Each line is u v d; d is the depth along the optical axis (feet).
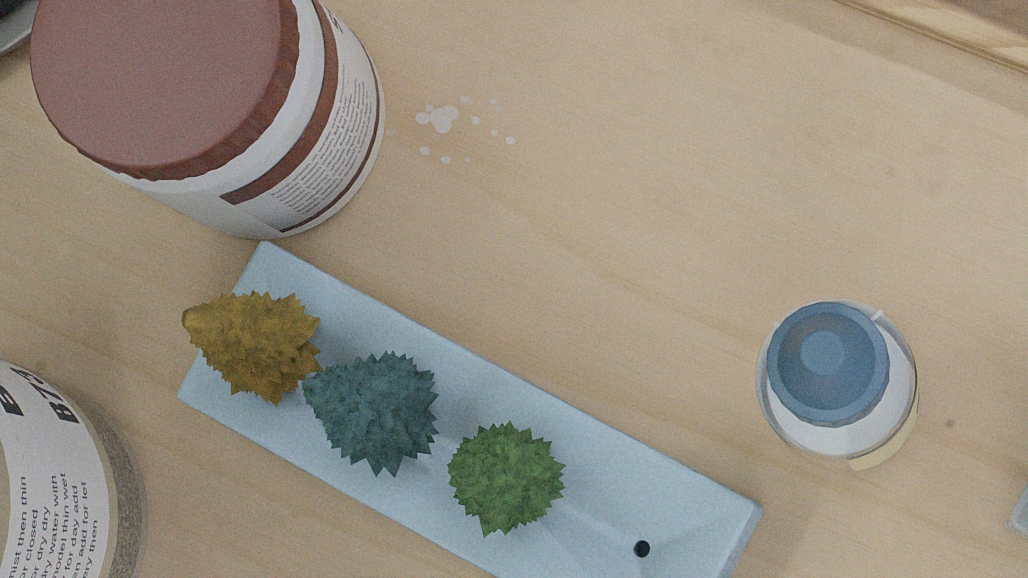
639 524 1.667
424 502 1.668
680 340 1.782
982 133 1.819
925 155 1.815
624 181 1.808
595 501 1.670
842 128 1.819
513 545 1.663
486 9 1.837
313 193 1.710
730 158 1.813
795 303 1.789
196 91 1.520
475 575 1.741
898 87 1.827
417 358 1.691
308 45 1.592
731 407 1.771
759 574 1.744
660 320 1.785
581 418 1.683
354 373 1.532
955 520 1.755
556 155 1.812
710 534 1.666
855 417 1.488
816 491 1.758
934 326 1.786
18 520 1.469
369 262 1.792
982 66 1.831
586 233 1.799
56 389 1.668
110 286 1.786
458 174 1.808
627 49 1.831
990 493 1.759
